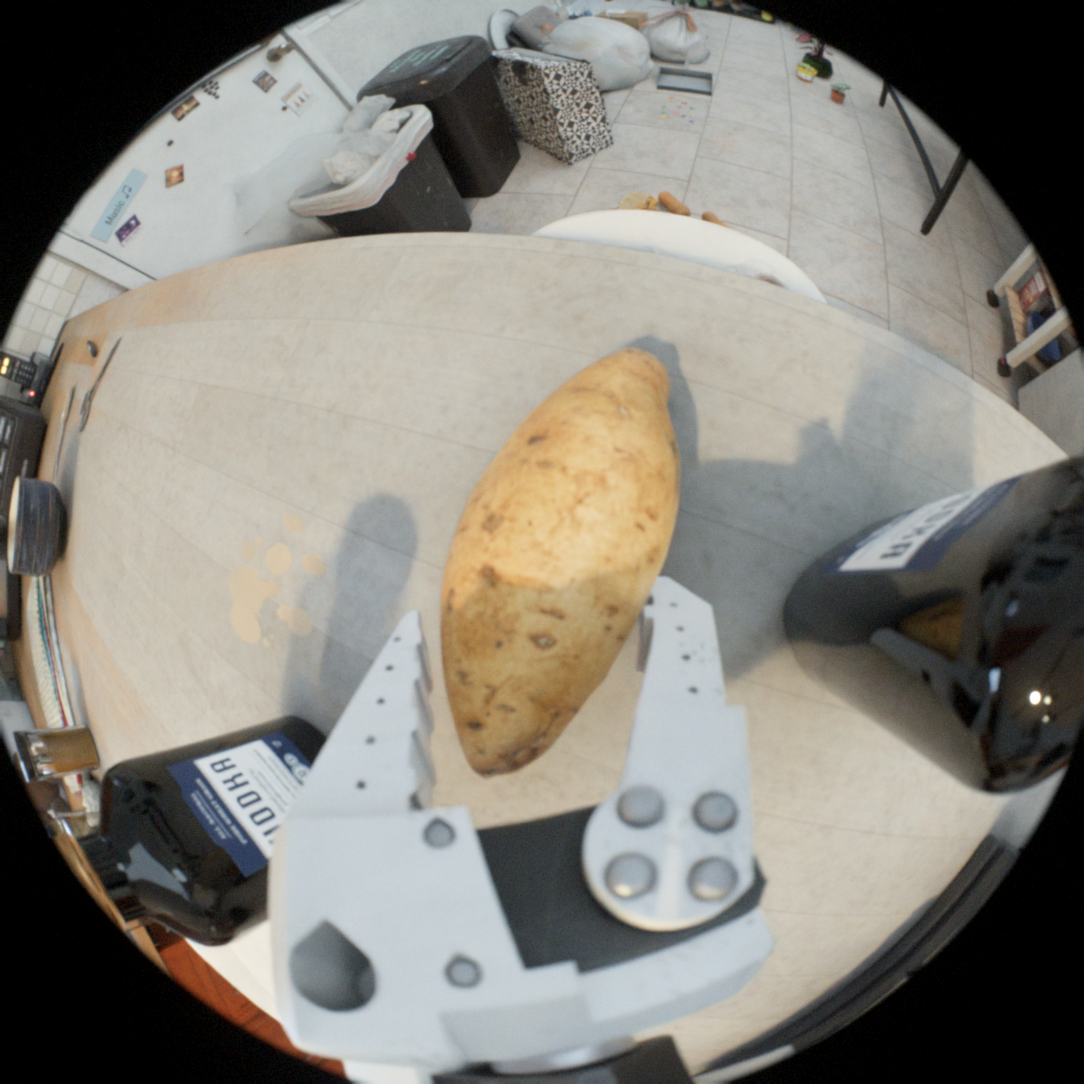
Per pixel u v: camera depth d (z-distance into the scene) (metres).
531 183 1.202
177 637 0.189
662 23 0.880
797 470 0.125
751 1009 0.101
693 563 0.132
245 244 0.847
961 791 0.095
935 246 0.838
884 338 0.118
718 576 0.129
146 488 0.209
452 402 0.155
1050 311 0.486
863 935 0.095
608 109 1.168
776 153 0.999
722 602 0.129
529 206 1.192
